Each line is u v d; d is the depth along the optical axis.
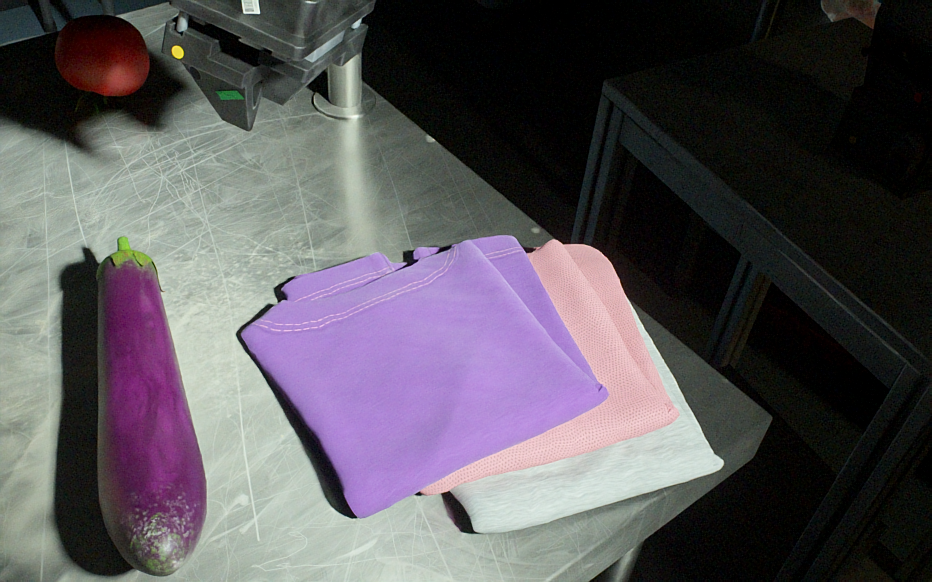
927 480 1.627
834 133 0.961
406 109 2.317
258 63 0.475
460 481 0.469
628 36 2.658
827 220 0.858
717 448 0.514
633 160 1.053
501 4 2.490
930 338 0.758
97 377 0.517
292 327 0.536
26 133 0.668
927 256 0.832
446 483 0.469
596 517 0.477
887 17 0.817
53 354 0.526
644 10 2.775
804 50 1.080
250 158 0.666
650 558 1.311
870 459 0.831
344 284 0.564
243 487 0.474
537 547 0.462
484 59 2.512
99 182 0.636
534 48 2.572
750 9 2.829
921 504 1.590
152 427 0.444
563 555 0.460
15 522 0.451
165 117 0.694
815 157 0.928
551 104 2.381
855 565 1.314
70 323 0.544
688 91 0.998
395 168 0.670
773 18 1.467
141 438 0.438
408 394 0.489
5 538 0.445
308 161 0.669
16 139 0.662
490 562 0.455
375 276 0.568
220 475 0.478
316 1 0.449
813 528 0.921
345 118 0.708
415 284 0.554
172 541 0.396
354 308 0.541
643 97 0.983
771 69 1.044
